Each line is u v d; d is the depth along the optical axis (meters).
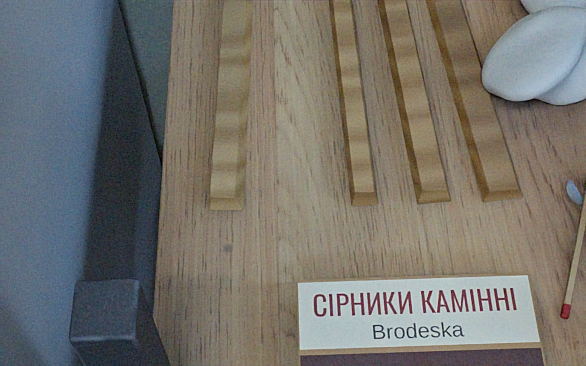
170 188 0.522
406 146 0.532
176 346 0.470
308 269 0.492
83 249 0.567
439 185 0.503
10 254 0.424
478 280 0.457
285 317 0.477
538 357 0.434
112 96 0.672
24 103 0.453
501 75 0.514
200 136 0.542
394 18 0.569
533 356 0.434
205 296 0.485
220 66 0.551
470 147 0.527
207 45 0.580
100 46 0.636
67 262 0.527
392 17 0.570
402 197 0.515
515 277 0.457
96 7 0.628
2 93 0.420
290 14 0.593
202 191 0.521
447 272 0.489
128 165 0.727
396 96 0.552
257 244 0.501
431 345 0.439
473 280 0.457
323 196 0.517
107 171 0.646
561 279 0.485
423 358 0.435
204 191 0.521
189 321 0.477
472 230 0.503
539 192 0.515
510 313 0.447
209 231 0.506
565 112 0.545
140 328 0.323
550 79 0.491
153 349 0.349
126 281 0.324
